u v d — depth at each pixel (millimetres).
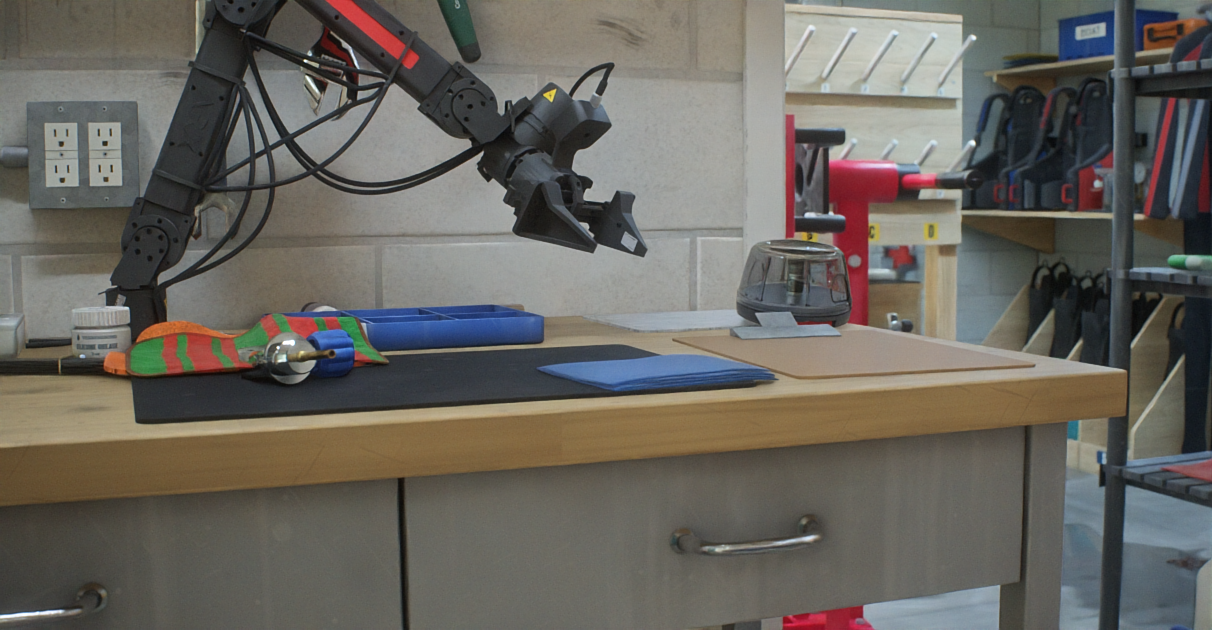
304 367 1024
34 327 1453
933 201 3973
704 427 982
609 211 1408
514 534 985
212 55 1331
